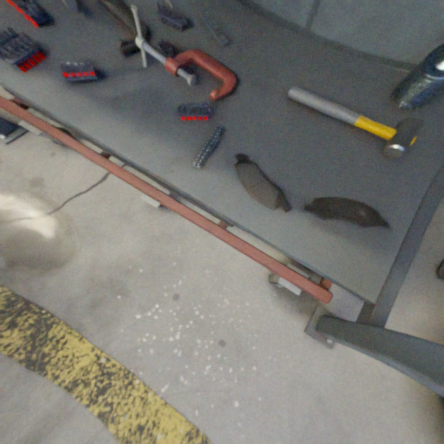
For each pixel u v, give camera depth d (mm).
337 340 510
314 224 473
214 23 627
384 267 448
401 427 565
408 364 314
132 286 641
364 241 463
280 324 617
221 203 484
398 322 623
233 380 575
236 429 548
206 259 667
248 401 563
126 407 557
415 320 626
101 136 530
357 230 470
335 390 574
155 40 625
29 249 667
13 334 604
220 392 567
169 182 498
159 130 538
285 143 532
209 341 602
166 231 691
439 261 676
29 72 575
